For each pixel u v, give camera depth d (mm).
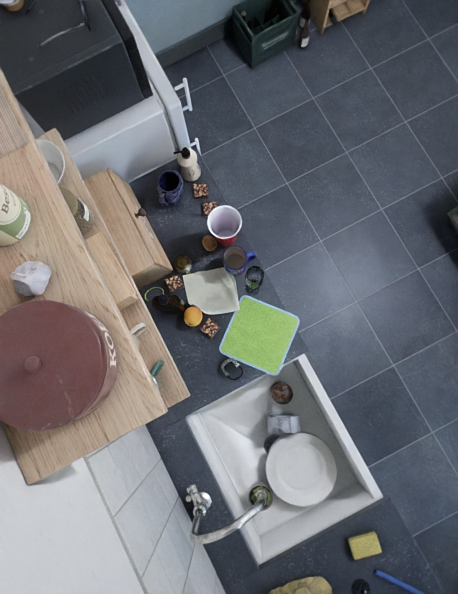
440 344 2309
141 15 2213
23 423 598
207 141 2534
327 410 1442
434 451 2233
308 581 1329
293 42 2563
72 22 1077
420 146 2472
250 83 2575
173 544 1123
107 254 971
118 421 677
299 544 1374
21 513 627
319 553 1347
